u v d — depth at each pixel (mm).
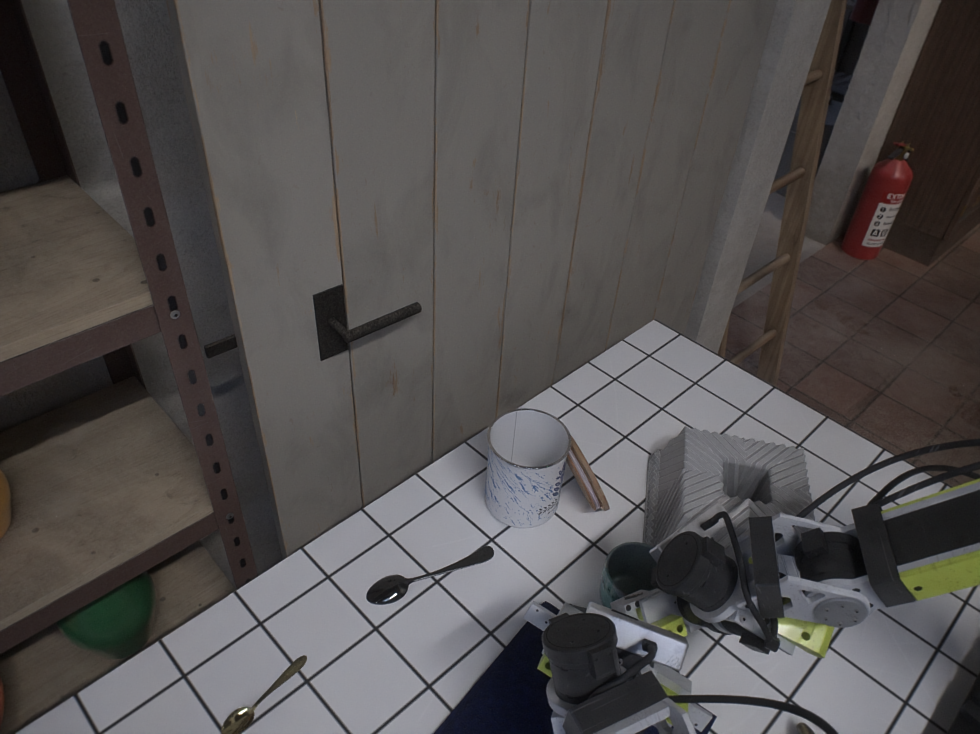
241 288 888
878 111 2944
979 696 824
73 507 969
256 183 828
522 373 1400
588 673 591
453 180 1021
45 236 834
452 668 866
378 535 1004
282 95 792
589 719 563
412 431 1268
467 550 993
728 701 576
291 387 1028
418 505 1047
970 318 2961
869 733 833
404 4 829
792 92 1522
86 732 788
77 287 763
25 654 1184
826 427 1214
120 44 624
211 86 738
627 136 1225
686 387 1272
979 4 2718
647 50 1143
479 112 987
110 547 926
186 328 815
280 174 841
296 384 1032
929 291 3098
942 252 3315
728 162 1486
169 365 1228
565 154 1146
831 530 675
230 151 787
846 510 1082
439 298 1132
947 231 3130
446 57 905
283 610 911
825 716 845
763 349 2448
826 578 641
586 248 1319
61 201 895
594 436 1170
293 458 1108
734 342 2752
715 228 1673
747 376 1303
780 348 2401
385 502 1047
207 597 1281
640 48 1129
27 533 934
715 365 1322
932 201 3123
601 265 1380
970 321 2945
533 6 951
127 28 927
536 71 1015
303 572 953
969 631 939
